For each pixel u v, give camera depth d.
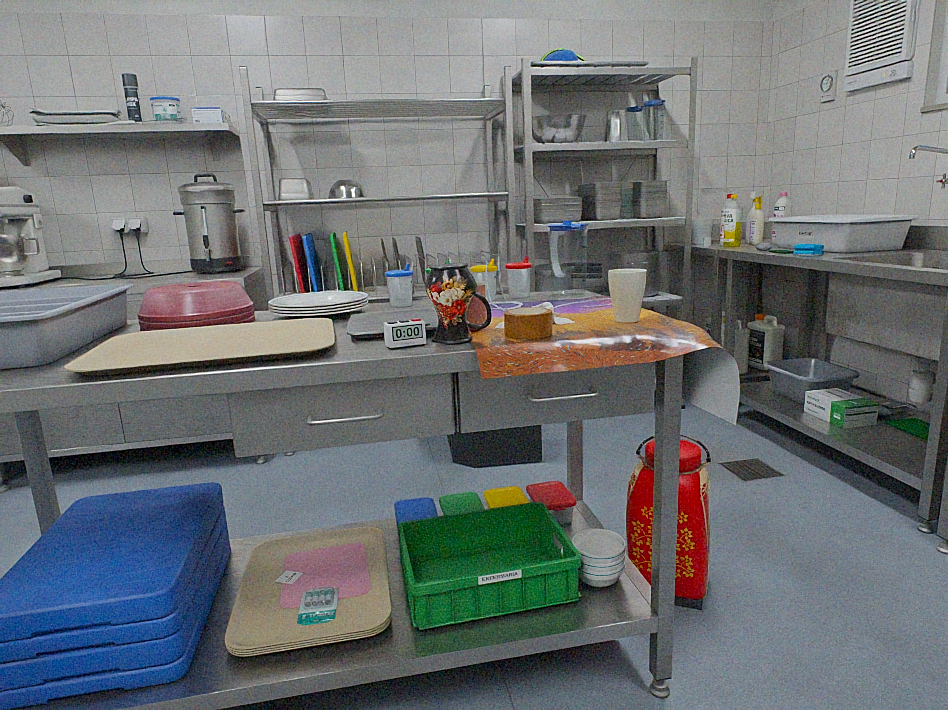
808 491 2.439
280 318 1.601
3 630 1.177
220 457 3.038
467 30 3.220
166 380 1.062
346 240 2.874
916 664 1.531
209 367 1.110
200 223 2.870
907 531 2.125
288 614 1.435
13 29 2.847
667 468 1.327
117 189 3.071
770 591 1.835
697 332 1.222
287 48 3.079
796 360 3.154
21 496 2.696
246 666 1.308
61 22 2.877
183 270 3.188
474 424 1.220
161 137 3.048
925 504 2.096
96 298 1.366
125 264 3.088
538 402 1.194
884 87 2.836
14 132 2.715
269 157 3.137
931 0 2.577
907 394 2.854
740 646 1.617
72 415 2.701
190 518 1.515
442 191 3.374
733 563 1.983
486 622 1.414
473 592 1.401
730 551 2.050
